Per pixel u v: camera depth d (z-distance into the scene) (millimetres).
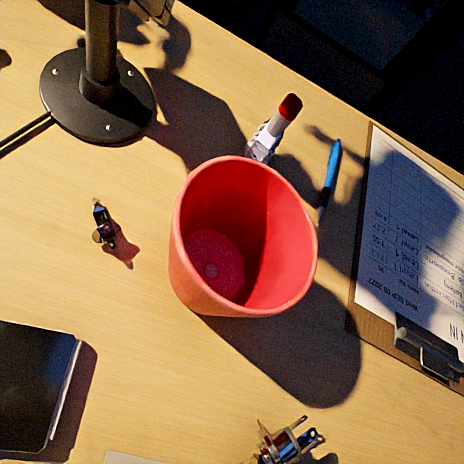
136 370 237
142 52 353
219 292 276
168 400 238
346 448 279
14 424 188
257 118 387
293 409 273
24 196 249
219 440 242
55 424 197
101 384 225
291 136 399
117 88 294
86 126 285
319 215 359
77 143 283
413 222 428
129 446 218
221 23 1880
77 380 220
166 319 259
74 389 217
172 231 190
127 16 364
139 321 250
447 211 471
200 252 283
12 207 243
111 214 272
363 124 473
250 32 1868
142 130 312
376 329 337
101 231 248
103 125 292
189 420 238
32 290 229
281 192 238
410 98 1976
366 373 316
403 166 468
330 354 308
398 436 304
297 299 201
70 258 247
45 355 206
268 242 266
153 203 291
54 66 294
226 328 276
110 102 298
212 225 292
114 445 215
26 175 256
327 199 369
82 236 256
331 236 364
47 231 247
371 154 447
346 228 379
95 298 243
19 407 192
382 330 340
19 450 185
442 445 321
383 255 381
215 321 274
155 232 282
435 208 461
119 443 216
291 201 236
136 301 255
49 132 277
